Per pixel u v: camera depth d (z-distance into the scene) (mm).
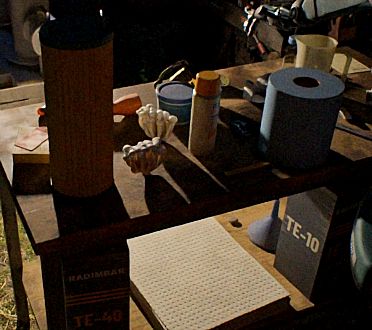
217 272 1789
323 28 3147
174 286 1740
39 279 1852
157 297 1704
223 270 1796
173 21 4661
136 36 4395
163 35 4402
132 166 1301
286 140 1323
